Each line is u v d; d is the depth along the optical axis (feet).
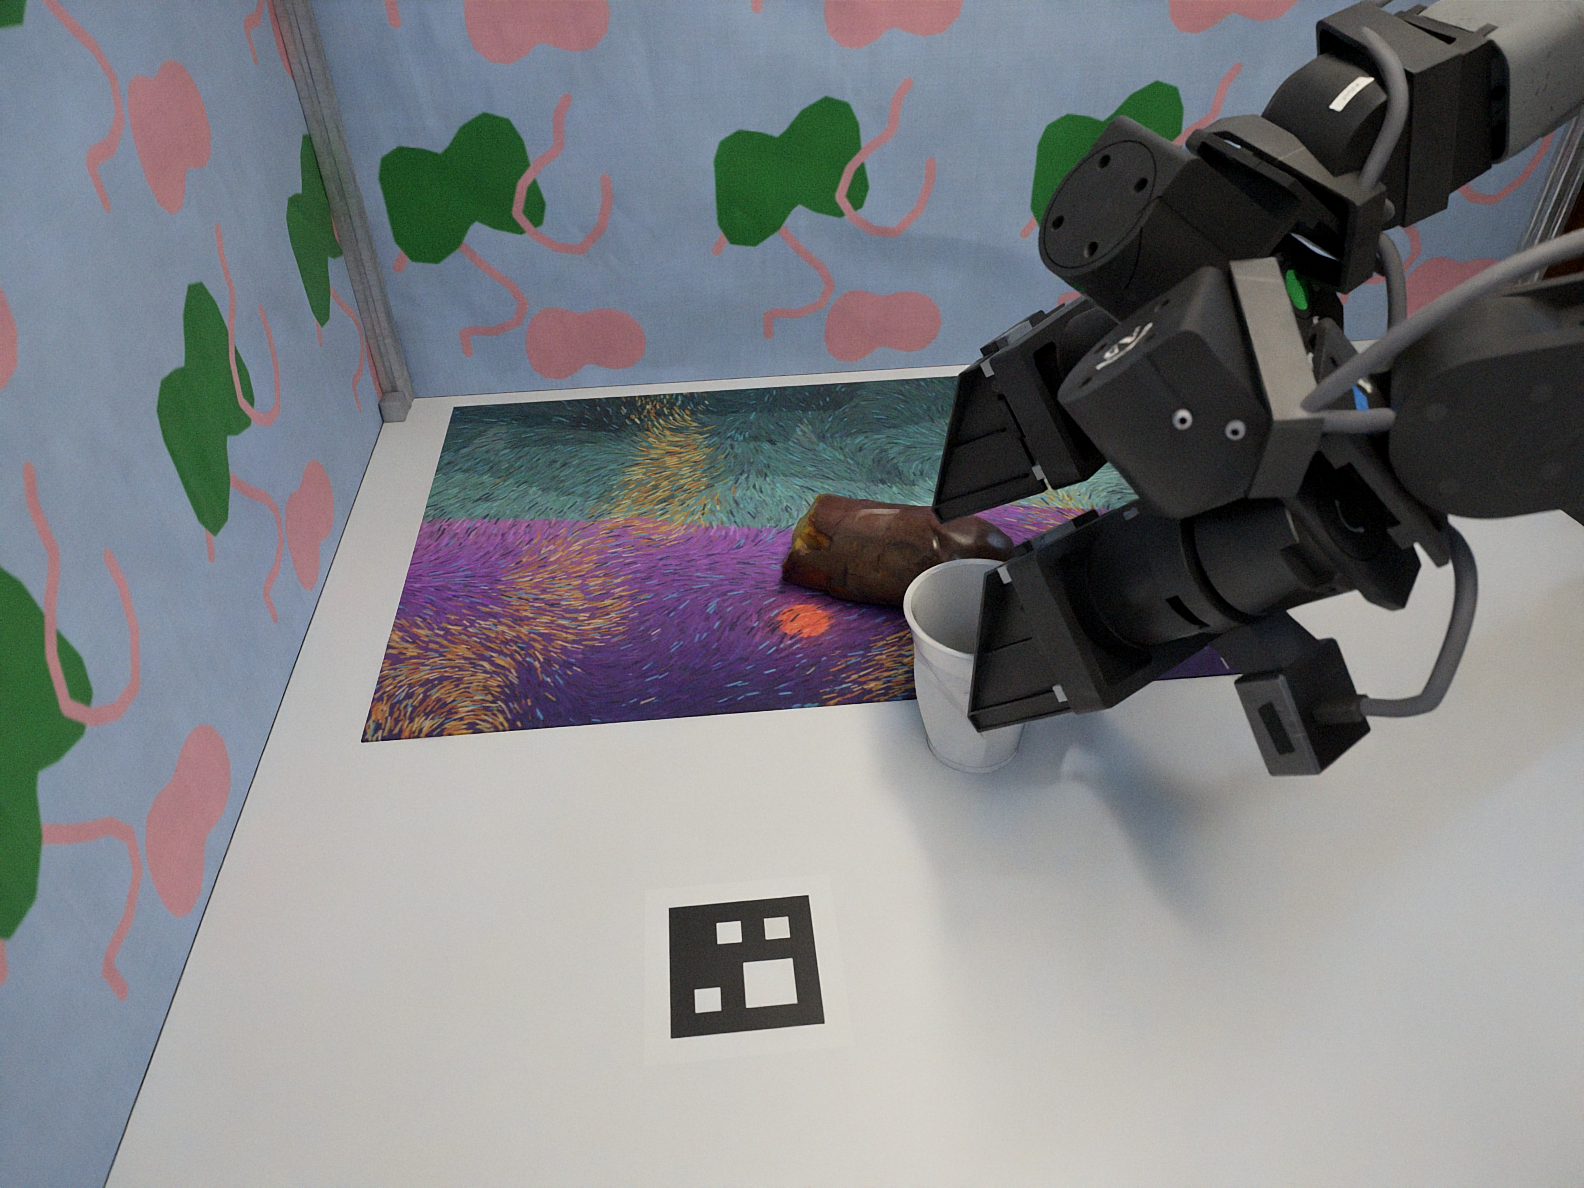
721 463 2.797
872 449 2.834
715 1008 1.668
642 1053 1.617
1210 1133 1.514
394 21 2.507
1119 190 1.437
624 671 2.224
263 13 2.355
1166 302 1.355
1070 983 1.689
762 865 1.866
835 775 2.014
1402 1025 1.627
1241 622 1.446
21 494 1.421
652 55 2.599
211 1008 1.684
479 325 2.976
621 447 2.864
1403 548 1.260
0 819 1.335
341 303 2.724
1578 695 2.132
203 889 1.821
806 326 3.062
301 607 2.327
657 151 2.736
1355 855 1.858
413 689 2.196
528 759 2.057
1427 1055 1.592
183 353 1.886
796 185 2.818
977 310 3.078
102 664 1.576
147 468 1.739
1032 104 2.745
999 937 1.752
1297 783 1.979
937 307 3.062
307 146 2.565
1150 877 1.833
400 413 2.974
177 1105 1.571
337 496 2.596
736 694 2.168
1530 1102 1.538
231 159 2.139
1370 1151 1.492
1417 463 1.224
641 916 1.794
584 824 1.939
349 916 1.805
